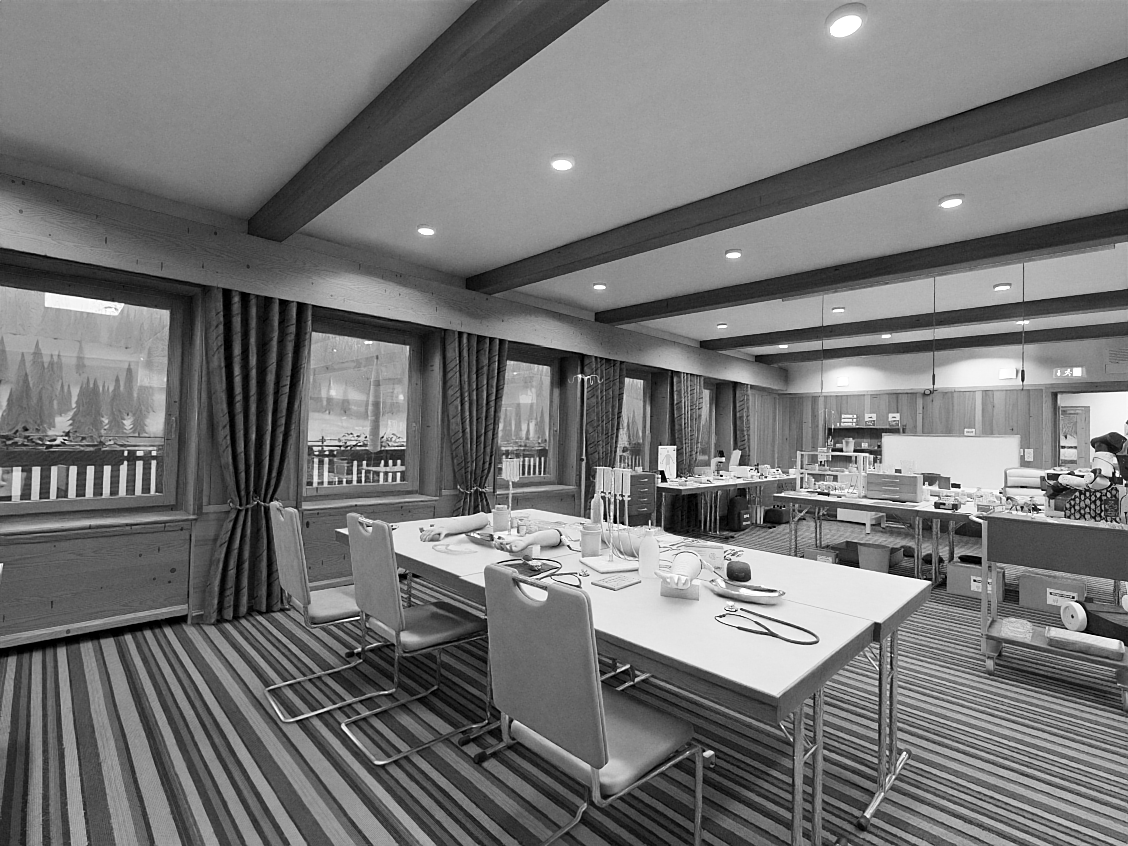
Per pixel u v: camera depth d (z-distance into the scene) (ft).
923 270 13.174
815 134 8.339
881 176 8.561
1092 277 15.022
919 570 16.514
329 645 10.617
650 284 16.821
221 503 12.011
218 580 11.506
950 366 26.697
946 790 6.656
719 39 6.401
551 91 7.454
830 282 14.629
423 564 7.778
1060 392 23.790
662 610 5.888
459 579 7.012
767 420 31.867
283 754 7.048
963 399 26.276
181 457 12.295
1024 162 9.009
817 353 28.189
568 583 6.739
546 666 4.485
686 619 5.617
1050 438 23.929
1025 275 14.995
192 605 11.630
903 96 7.370
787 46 6.487
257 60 6.973
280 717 7.833
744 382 28.453
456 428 15.860
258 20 6.285
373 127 7.668
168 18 6.289
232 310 11.675
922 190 10.100
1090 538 9.071
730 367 27.365
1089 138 8.261
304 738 7.422
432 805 6.160
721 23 6.153
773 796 6.463
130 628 11.236
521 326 17.437
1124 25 6.034
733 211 10.180
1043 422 24.153
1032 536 9.599
